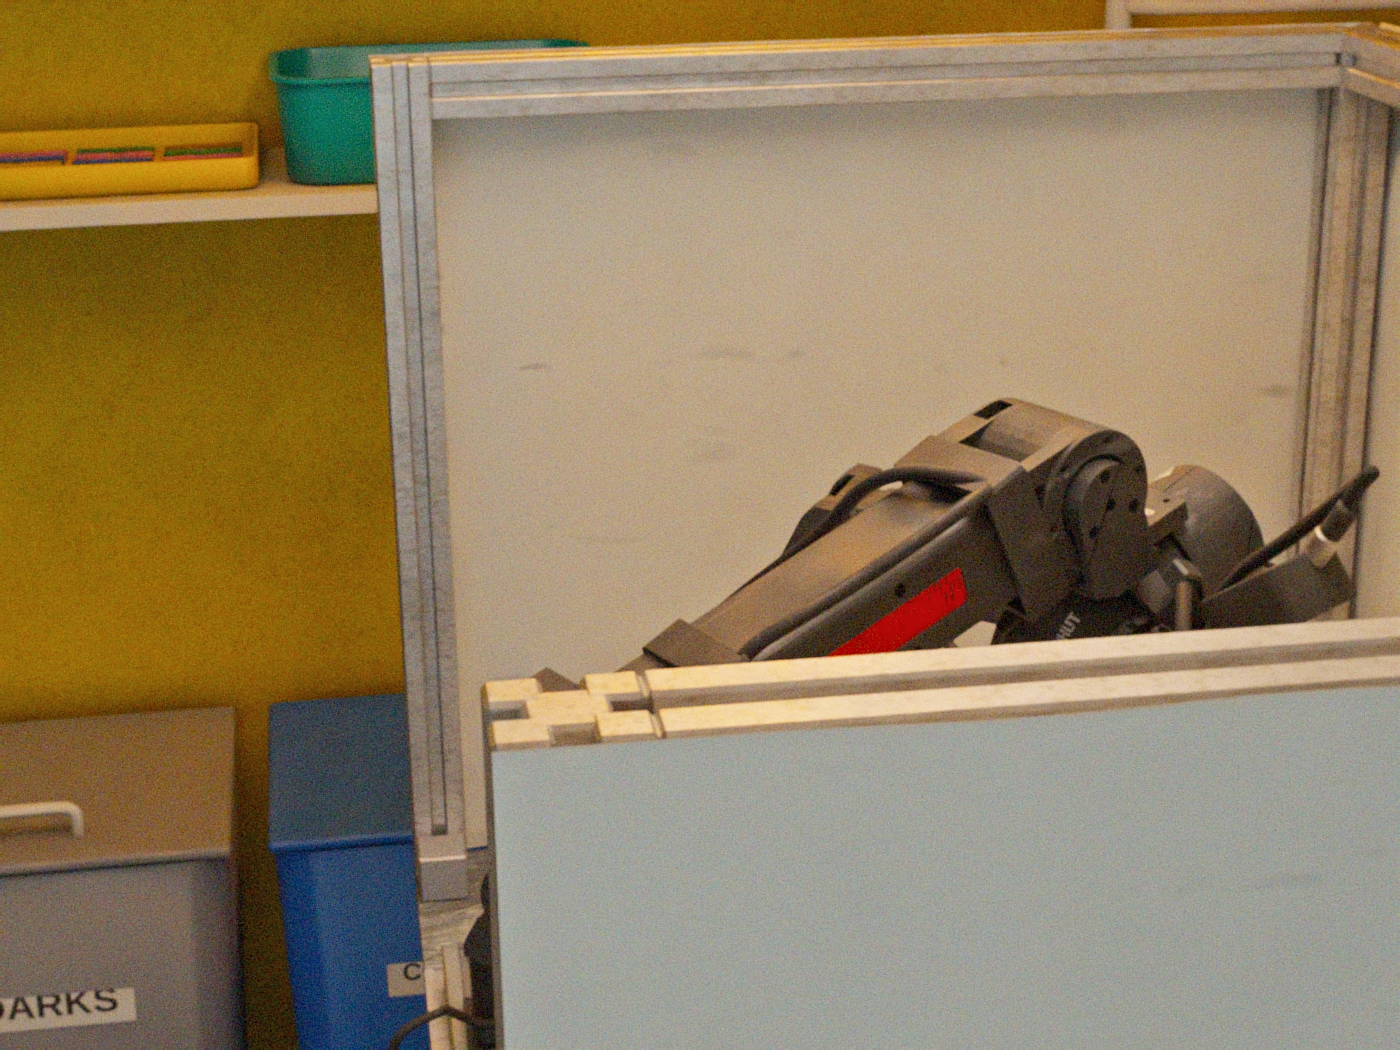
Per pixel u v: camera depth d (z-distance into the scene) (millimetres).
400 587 1739
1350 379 1800
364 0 2349
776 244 1747
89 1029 2258
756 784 563
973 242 1770
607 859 564
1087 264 1789
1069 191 1766
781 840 569
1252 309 1820
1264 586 934
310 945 2269
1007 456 975
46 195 2134
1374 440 1819
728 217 1735
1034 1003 591
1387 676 586
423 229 1656
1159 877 586
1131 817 579
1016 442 975
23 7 2298
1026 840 576
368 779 2345
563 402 1758
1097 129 1756
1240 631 616
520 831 558
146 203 2120
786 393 1785
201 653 2539
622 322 1744
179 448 2464
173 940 2239
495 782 553
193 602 2520
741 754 560
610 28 2397
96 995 2246
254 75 2355
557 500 1783
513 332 1739
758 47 1676
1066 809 575
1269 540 1884
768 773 563
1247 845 589
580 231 1718
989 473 941
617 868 565
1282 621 932
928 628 941
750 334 1766
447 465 1715
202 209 2130
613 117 1695
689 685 587
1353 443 1817
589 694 583
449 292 1720
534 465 1773
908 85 1675
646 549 1804
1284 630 616
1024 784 571
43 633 2503
